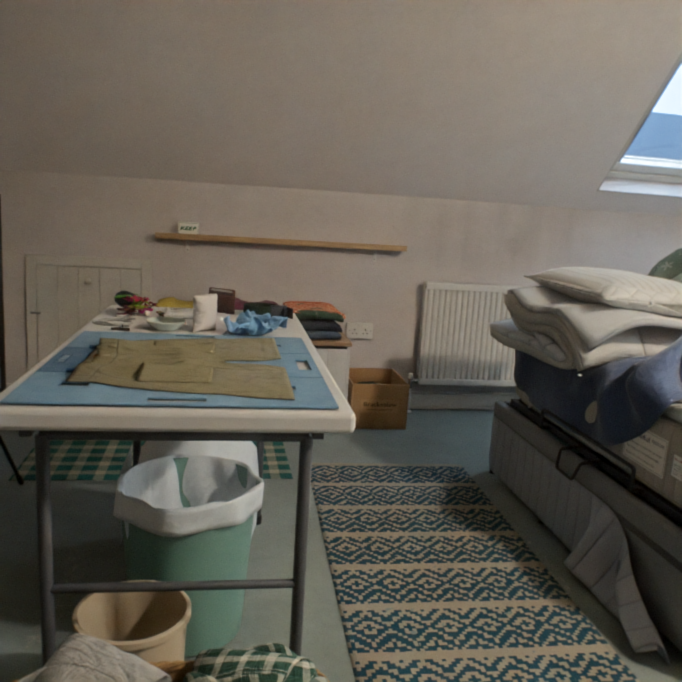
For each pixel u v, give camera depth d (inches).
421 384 151.31
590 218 153.92
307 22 111.61
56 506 94.33
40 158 130.77
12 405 43.33
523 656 67.63
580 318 87.00
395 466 117.99
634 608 70.30
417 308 151.44
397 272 149.13
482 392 157.63
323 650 66.83
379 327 150.88
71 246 137.23
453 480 113.15
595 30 116.24
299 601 51.87
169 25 110.29
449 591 78.90
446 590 79.13
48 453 46.92
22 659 62.42
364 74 120.56
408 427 140.72
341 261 146.68
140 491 69.38
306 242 141.37
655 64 122.67
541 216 151.96
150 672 43.17
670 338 88.57
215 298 73.70
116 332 68.27
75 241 137.17
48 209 135.17
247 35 112.77
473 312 150.06
